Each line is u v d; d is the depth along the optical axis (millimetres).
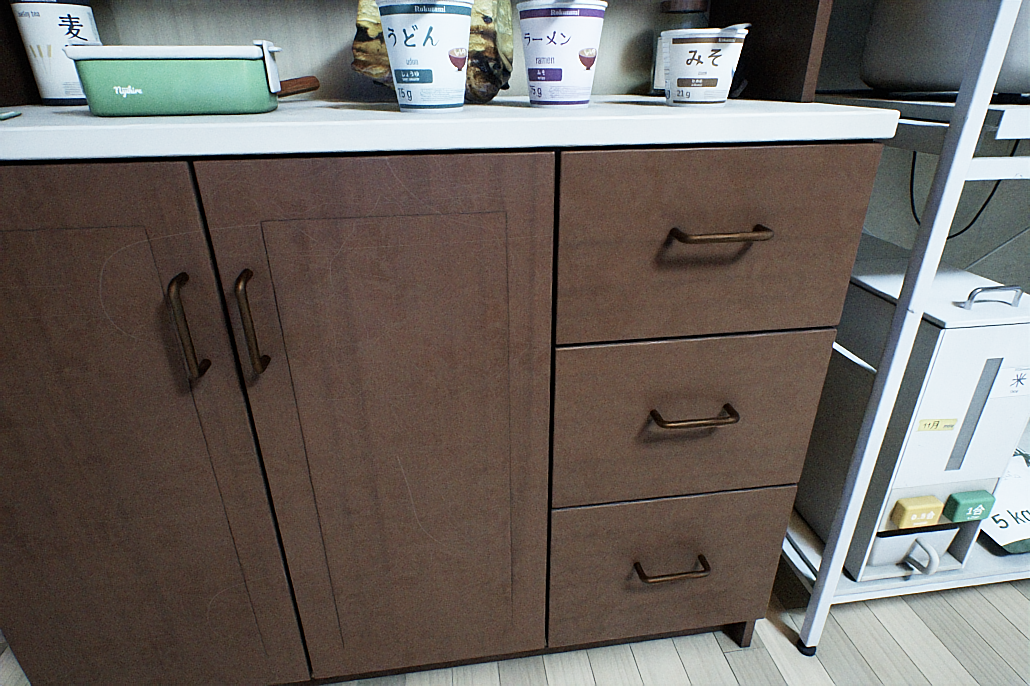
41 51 737
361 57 738
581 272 620
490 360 647
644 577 792
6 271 537
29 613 707
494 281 609
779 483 791
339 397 640
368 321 608
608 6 905
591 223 599
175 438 633
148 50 557
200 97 583
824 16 678
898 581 917
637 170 582
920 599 1051
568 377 673
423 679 920
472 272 601
